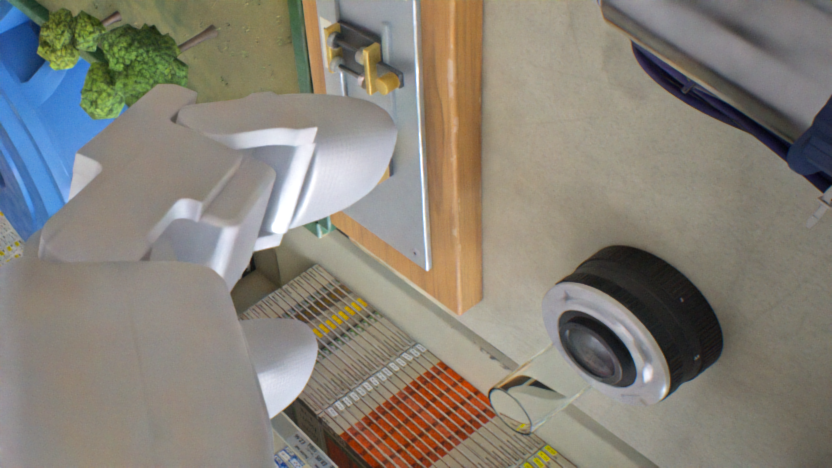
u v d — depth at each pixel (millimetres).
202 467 106
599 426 1779
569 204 449
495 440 1936
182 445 107
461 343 1990
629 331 409
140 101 175
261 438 113
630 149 402
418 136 478
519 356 546
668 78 366
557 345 453
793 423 409
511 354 552
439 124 466
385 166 204
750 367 411
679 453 477
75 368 112
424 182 496
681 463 479
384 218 545
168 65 606
